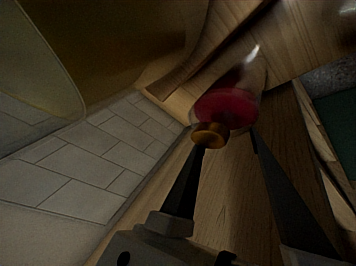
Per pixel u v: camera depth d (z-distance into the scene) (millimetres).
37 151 228
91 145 280
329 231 74
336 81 754
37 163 223
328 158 505
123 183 295
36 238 202
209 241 114
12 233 191
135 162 327
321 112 755
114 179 287
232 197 133
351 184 434
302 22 160
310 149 120
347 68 688
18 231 194
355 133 549
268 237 89
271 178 63
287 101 206
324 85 793
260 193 118
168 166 327
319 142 453
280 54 195
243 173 149
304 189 98
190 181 87
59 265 208
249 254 89
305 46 177
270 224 95
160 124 415
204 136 94
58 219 223
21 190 204
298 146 130
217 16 99
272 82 233
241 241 98
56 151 243
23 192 204
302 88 792
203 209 146
